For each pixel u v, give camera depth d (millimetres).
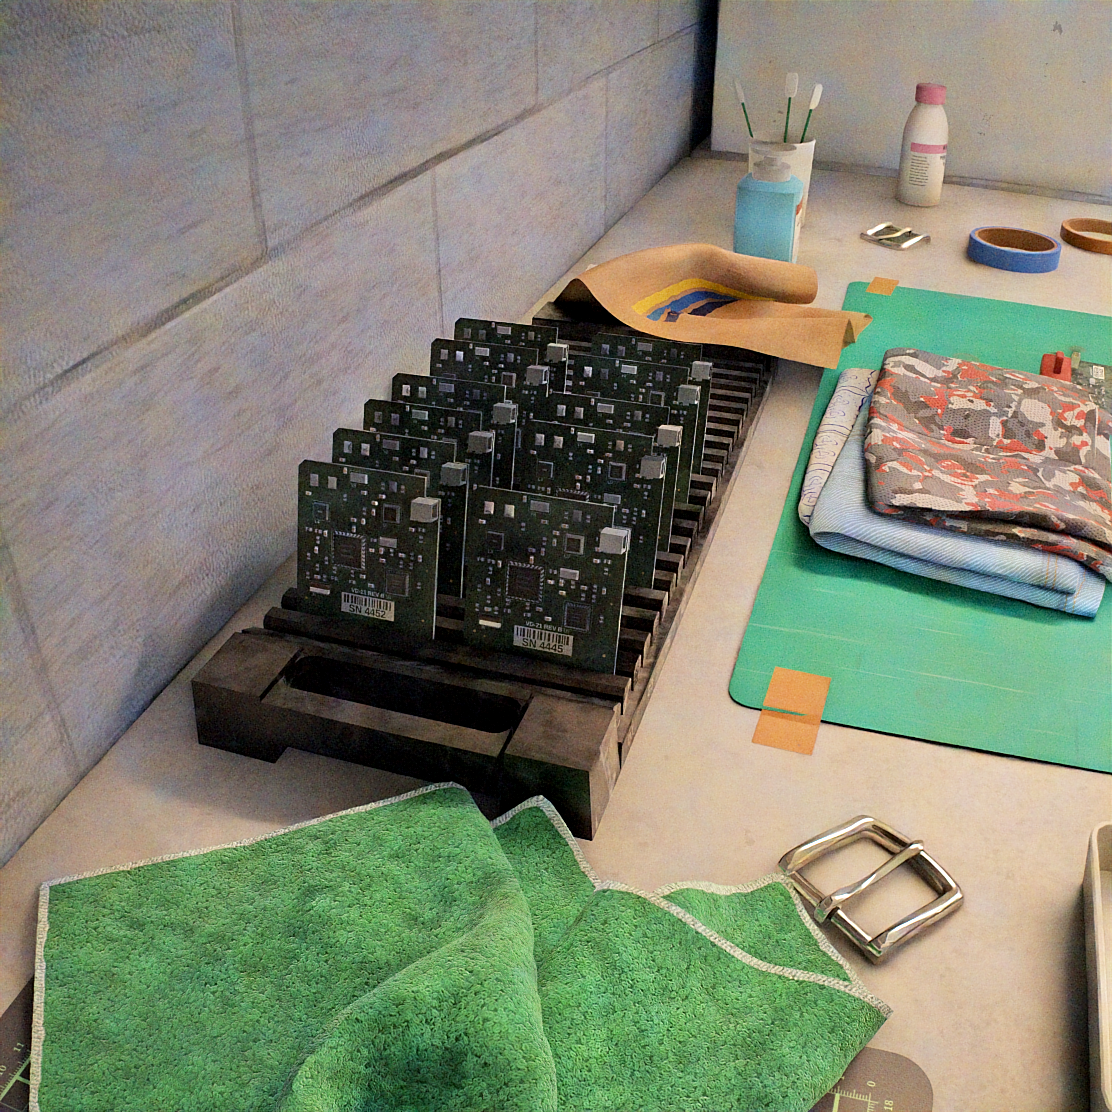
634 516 516
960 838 423
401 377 565
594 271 774
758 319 786
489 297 830
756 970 345
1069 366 777
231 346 516
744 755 465
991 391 689
